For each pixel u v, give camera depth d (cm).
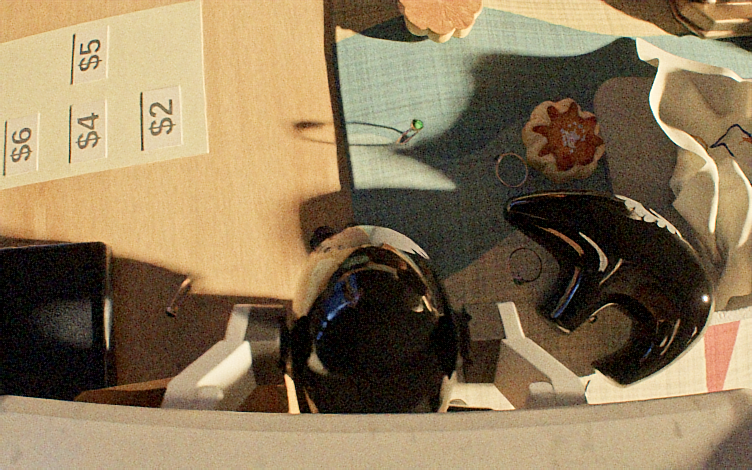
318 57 31.9
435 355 15.3
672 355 25.2
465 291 29.7
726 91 31.8
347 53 31.9
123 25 31.8
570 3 33.4
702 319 25.0
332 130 31.1
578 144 30.2
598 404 12.1
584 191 26.9
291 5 32.6
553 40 32.8
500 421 11.7
